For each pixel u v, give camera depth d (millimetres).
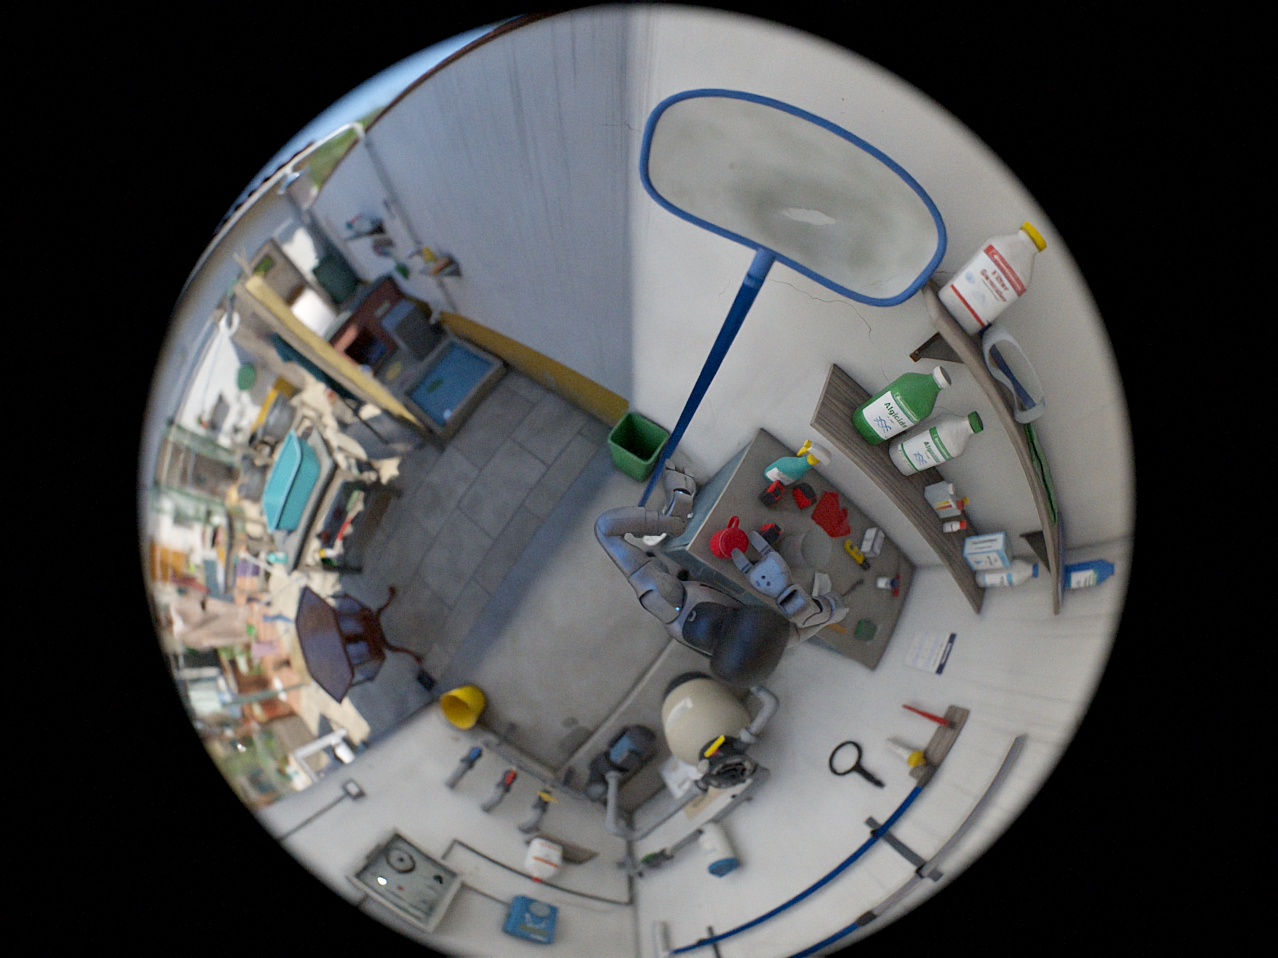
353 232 602
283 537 812
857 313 369
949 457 320
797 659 1241
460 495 1677
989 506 362
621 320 849
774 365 651
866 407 427
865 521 858
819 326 462
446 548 1595
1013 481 255
